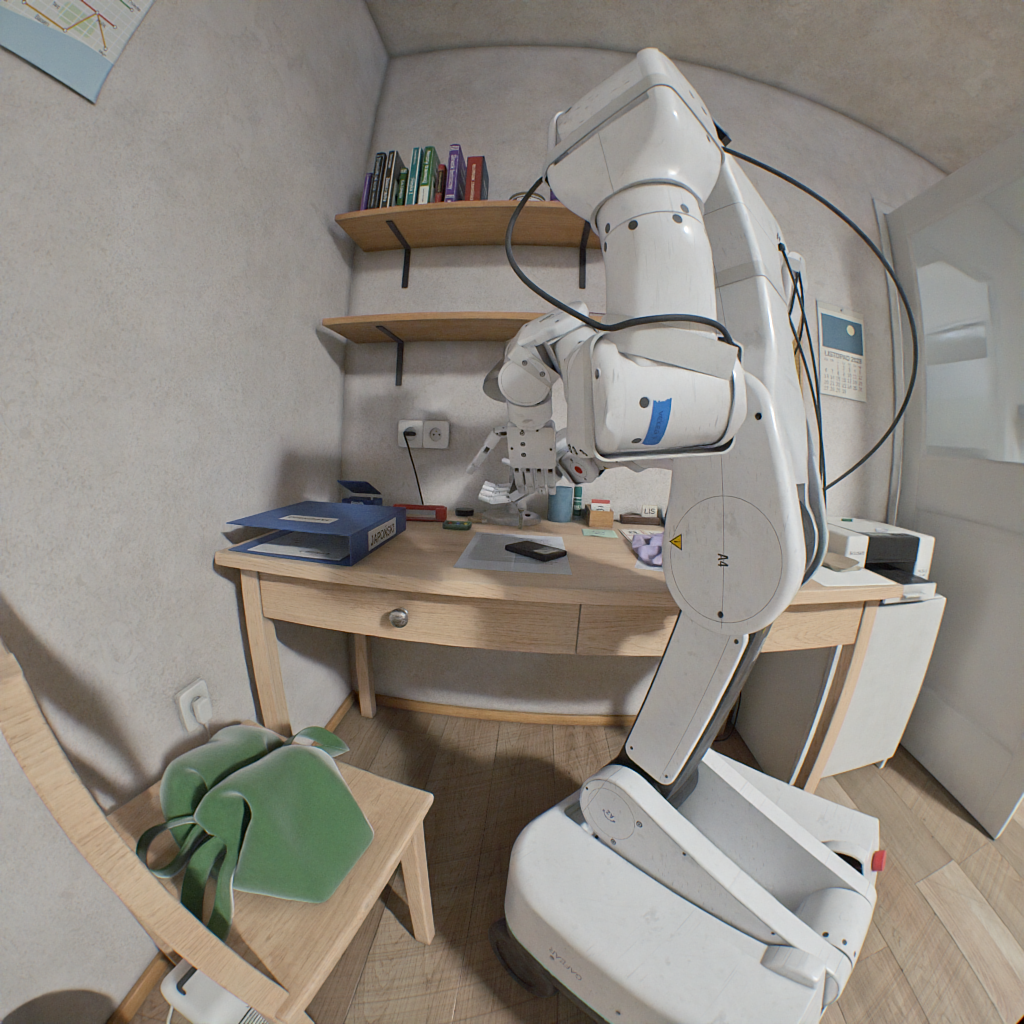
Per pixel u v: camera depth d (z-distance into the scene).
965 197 0.581
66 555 0.380
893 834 0.593
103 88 0.236
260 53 0.523
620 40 1.002
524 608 0.687
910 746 0.872
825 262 1.108
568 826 0.546
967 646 0.735
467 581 0.652
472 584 0.648
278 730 0.766
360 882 0.360
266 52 0.538
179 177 0.475
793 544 0.323
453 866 0.767
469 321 1.038
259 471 0.887
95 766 0.363
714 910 0.348
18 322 0.261
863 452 1.177
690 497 0.407
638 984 0.267
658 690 0.496
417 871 0.510
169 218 0.487
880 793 0.761
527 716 1.375
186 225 0.532
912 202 0.850
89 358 0.398
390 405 1.302
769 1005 0.182
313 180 0.910
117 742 0.423
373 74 1.056
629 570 0.739
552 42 1.062
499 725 1.361
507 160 1.172
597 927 0.358
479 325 1.074
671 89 0.208
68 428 0.377
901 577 0.825
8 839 0.152
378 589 0.705
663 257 0.247
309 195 0.911
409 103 1.162
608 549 0.893
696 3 0.727
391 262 1.246
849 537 0.856
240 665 0.801
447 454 1.305
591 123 0.260
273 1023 0.159
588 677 1.353
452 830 0.883
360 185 1.192
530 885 0.434
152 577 0.559
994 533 0.686
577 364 0.330
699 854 0.391
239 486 0.814
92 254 0.355
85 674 0.389
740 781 0.508
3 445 0.268
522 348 0.550
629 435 0.295
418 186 1.032
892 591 0.586
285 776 0.393
